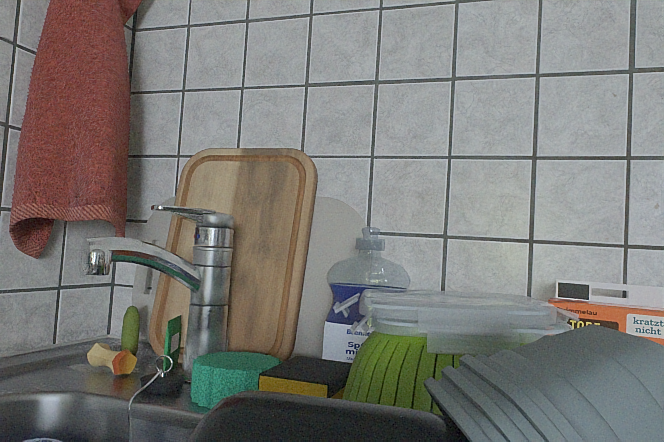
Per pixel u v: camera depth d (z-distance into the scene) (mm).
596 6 625
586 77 623
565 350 220
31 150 633
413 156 684
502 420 181
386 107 699
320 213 708
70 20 678
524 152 640
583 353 209
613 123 611
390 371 368
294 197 700
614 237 602
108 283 813
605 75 617
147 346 758
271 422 199
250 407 206
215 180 746
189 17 811
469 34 671
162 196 802
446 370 244
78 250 754
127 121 714
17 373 604
